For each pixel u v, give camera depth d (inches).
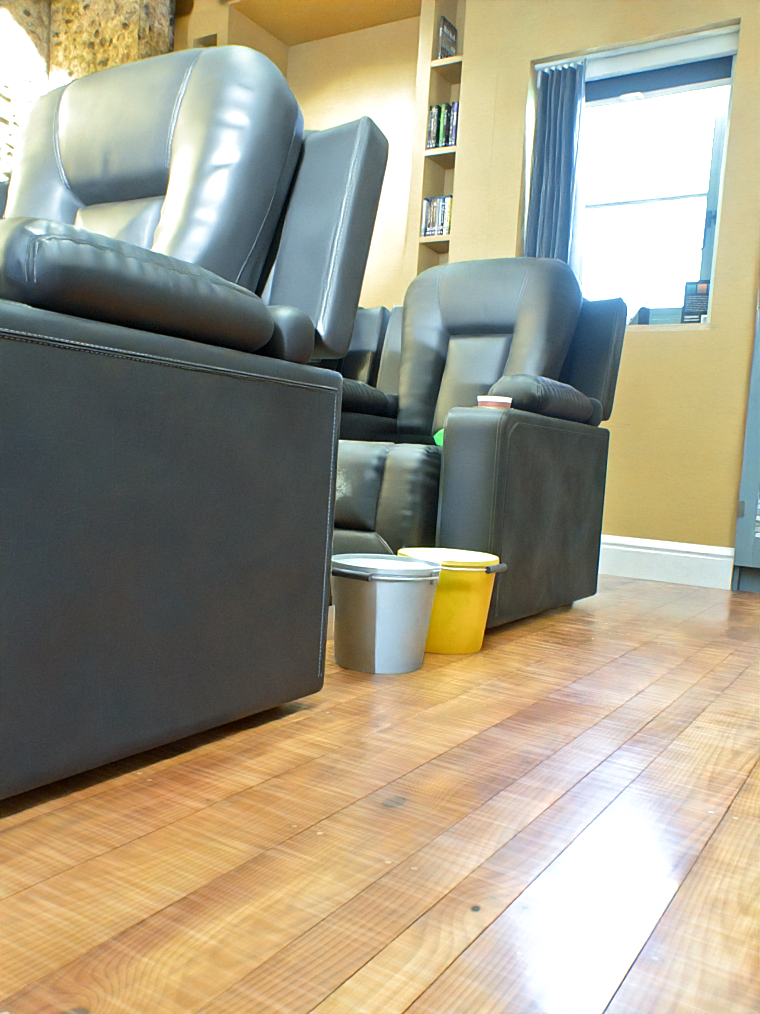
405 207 176.59
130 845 35.00
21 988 25.78
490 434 78.83
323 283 53.36
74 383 37.16
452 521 80.99
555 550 92.75
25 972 26.51
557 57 140.79
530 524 85.96
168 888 31.84
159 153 55.86
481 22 146.60
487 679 65.26
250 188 53.30
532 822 39.74
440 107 152.51
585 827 39.62
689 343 130.24
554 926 30.98
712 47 130.50
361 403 106.68
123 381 39.34
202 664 45.42
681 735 54.58
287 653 51.77
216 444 44.83
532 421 83.76
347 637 65.32
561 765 47.54
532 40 142.03
